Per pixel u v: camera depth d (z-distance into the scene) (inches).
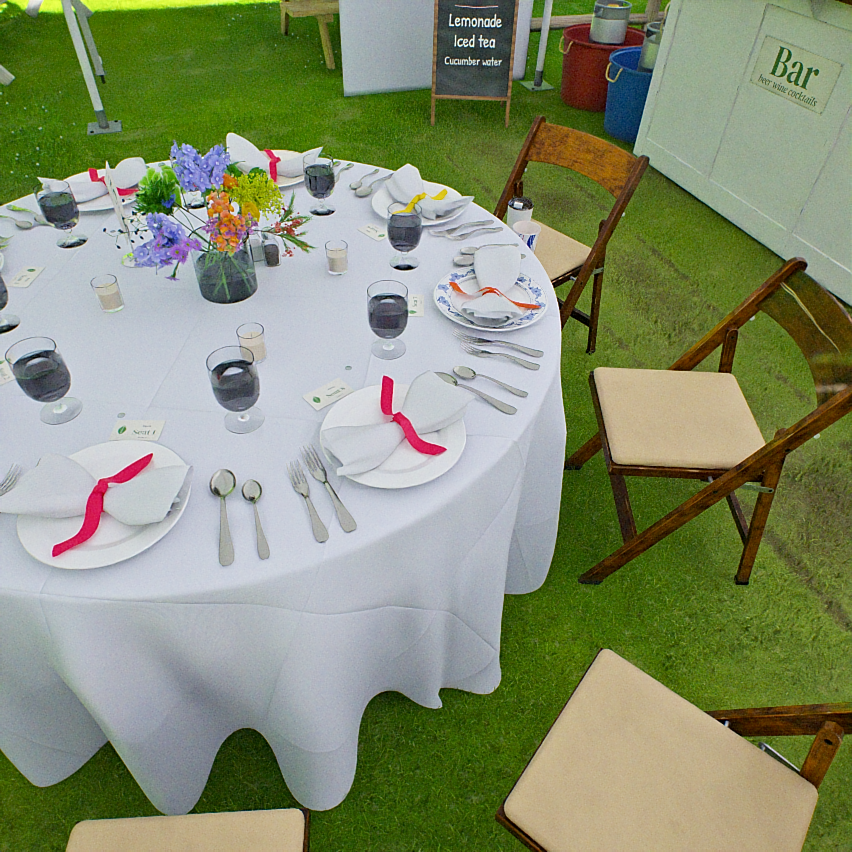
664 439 61.35
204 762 54.48
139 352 50.55
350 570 38.88
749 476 57.50
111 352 50.47
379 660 51.83
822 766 39.50
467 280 57.98
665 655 64.75
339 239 63.81
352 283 58.22
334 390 47.77
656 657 65.05
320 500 40.46
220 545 37.66
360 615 41.86
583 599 69.52
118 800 54.90
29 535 37.15
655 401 65.15
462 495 42.03
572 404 90.84
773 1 110.94
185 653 40.55
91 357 49.98
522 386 48.61
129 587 35.83
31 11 230.71
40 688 47.75
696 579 71.63
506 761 57.77
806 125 110.71
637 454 59.98
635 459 59.72
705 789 39.76
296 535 38.52
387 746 58.46
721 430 62.37
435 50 156.82
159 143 154.46
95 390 47.30
